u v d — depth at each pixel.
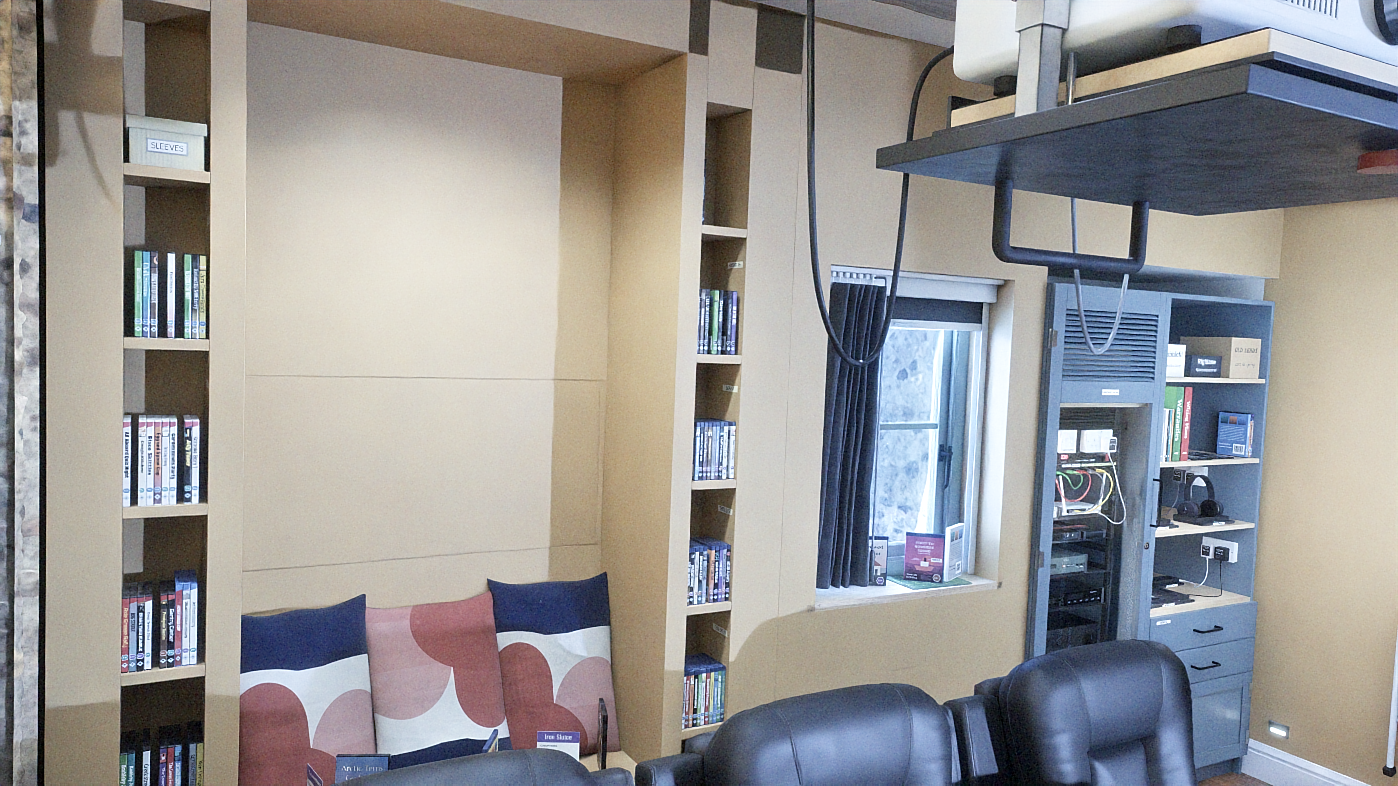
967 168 0.960
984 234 3.338
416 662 2.813
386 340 2.856
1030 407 3.509
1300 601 4.106
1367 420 3.887
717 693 2.956
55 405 2.069
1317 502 4.048
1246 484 4.245
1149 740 2.532
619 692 3.109
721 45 2.785
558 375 3.126
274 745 2.548
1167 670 2.542
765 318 2.925
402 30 2.645
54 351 2.061
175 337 2.287
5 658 1.901
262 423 2.709
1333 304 3.998
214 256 2.193
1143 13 0.756
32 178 1.875
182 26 2.279
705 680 2.932
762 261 2.906
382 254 2.833
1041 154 0.878
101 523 2.125
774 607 3.019
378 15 2.526
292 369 2.737
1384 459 3.835
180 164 2.159
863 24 2.993
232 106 2.190
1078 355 3.575
